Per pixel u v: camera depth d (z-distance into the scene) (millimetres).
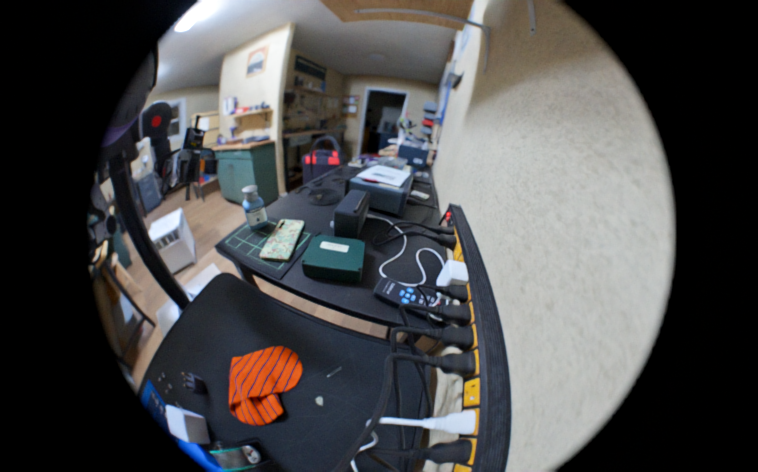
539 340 93
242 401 124
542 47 70
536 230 144
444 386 214
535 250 140
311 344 257
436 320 262
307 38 1257
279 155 1797
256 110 1281
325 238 367
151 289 548
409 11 235
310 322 293
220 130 1658
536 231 144
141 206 1050
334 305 279
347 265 313
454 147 655
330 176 813
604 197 55
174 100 1034
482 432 61
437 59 1739
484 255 258
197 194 1837
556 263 105
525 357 100
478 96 382
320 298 281
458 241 306
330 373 221
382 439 136
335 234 414
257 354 207
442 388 216
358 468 85
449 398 180
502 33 156
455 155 616
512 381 97
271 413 129
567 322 72
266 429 105
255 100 1378
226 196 1812
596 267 58
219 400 106
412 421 86
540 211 141
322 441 118
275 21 659
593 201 67
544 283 115
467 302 203
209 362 152
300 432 122
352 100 3598
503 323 156
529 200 164
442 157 939
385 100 5178
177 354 117
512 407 74
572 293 77
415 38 1250
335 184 724
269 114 1476
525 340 111
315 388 194
